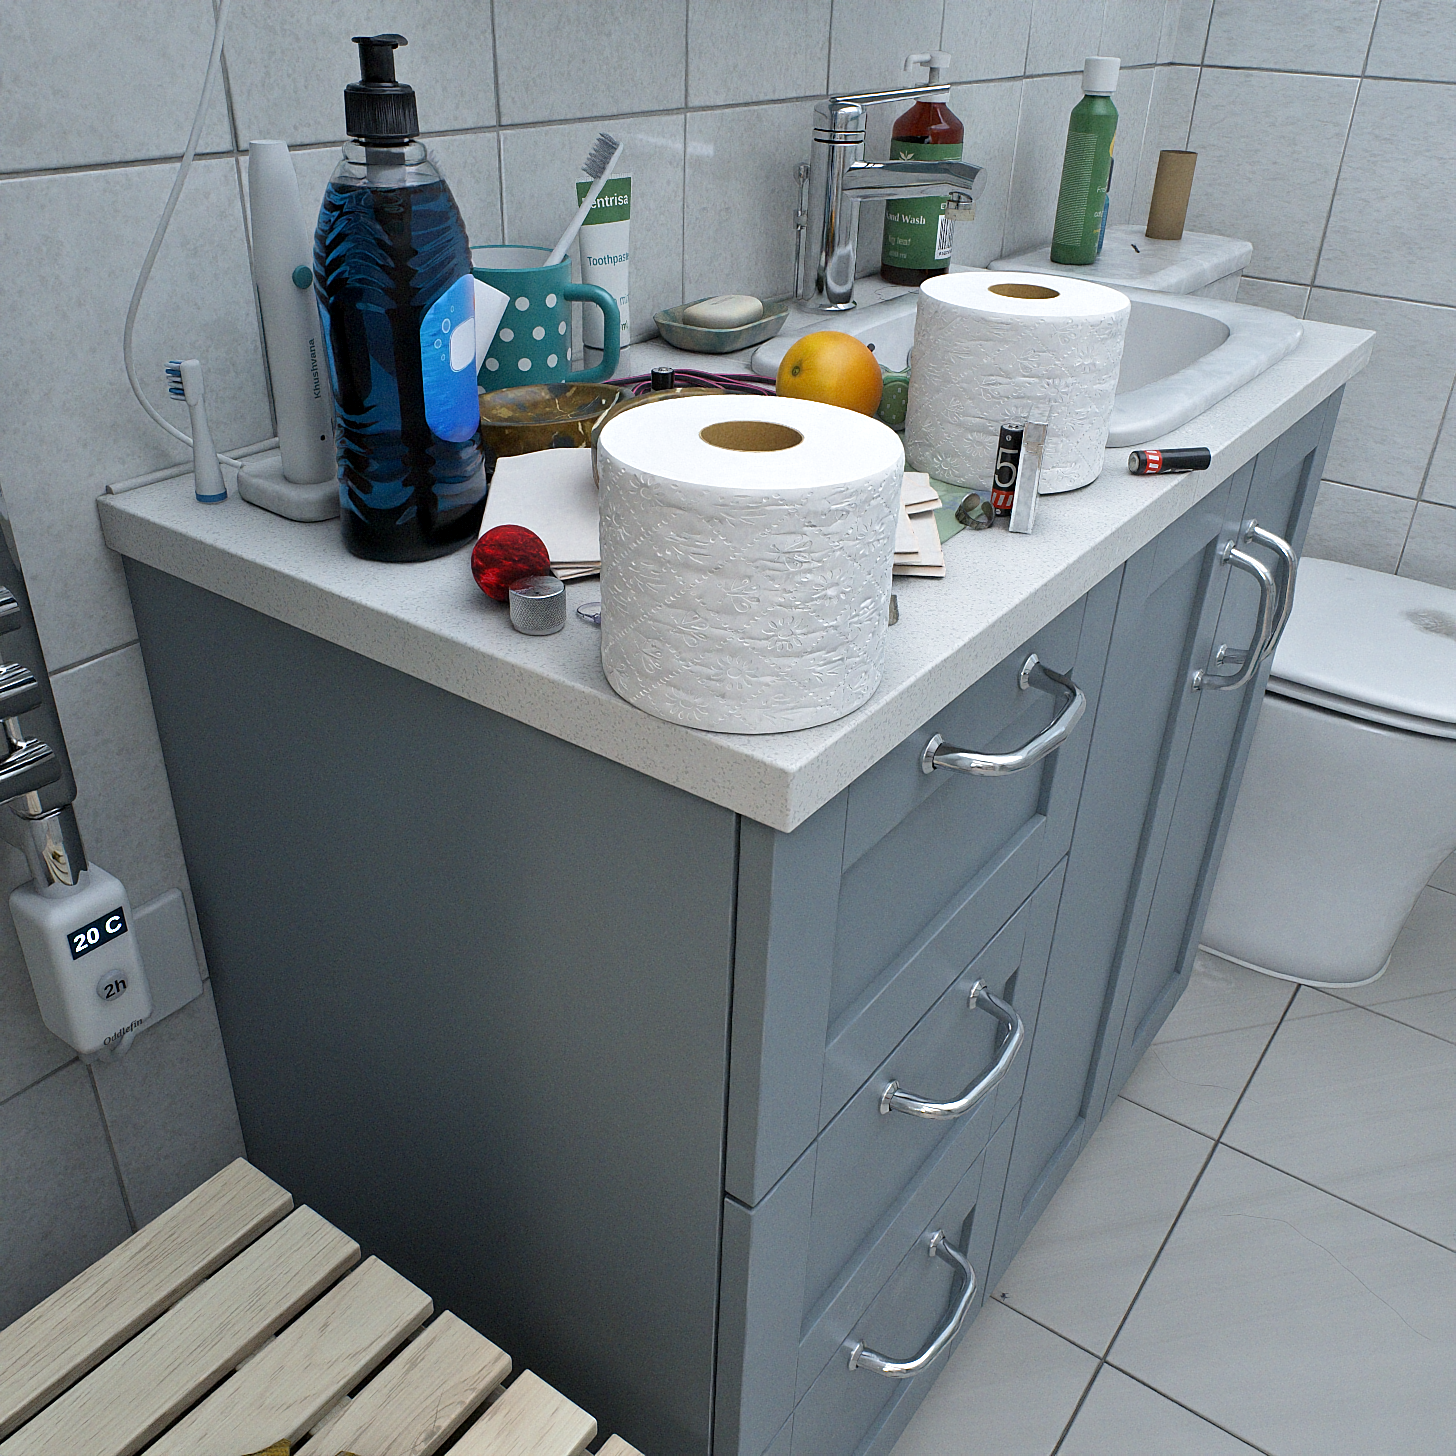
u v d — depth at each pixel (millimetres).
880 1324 902
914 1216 886
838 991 666
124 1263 696
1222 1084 1553
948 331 744
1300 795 1562
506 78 867
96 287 689
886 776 610
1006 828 809
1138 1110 1514
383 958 752
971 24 1328
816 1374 816
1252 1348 1255
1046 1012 1010
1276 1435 1181
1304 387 1006
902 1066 764
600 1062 666
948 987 794
